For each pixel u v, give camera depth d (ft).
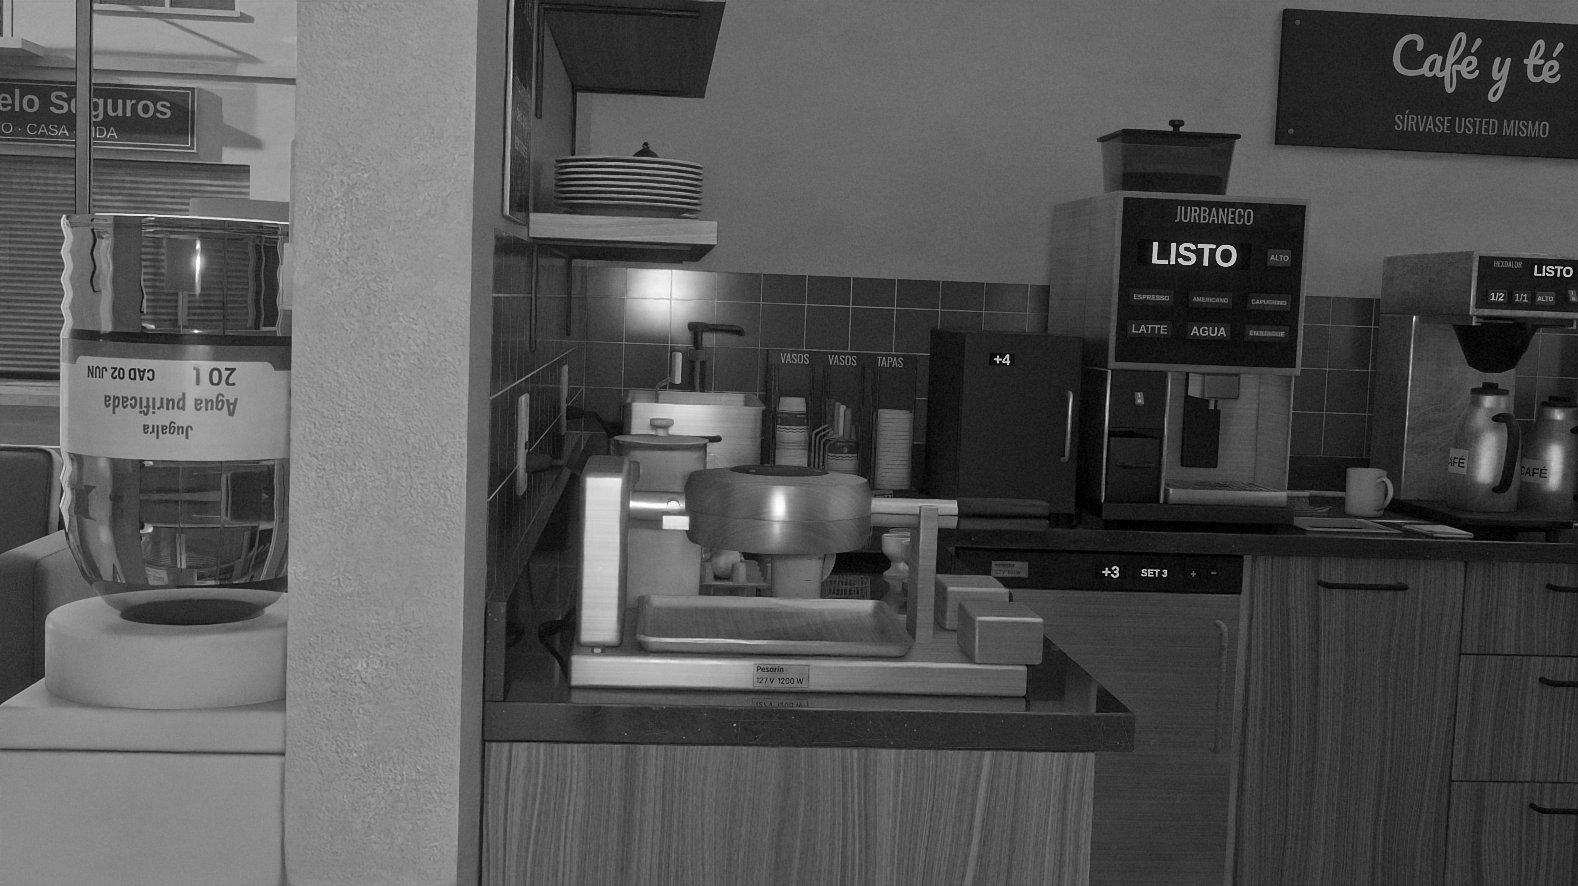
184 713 5.708
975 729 5.657
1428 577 10.849
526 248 6.660
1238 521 10.788
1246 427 11.466
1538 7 12.672
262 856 5.759
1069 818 5.708
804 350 12.449
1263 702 10.832
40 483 16.012
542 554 7.217
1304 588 10.791
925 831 5.673
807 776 5.626
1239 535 10.593
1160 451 10.815
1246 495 10.802
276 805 5.749
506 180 5.620
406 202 4.767
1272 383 11.211
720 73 12.241
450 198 4.775
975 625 5.841
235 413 5.755
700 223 6.788
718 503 5.938
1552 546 10.759
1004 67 12.398
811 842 5.645
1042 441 10.866
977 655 5.845
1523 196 12.783
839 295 12.436
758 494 5.879
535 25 6.827
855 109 12.339
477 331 5.014
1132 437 11.377
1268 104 12.573
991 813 5.686
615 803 5.583
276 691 5.900
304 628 4.843
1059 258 12.079
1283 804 10.899
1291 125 12.533
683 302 12.351
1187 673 10.777
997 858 5.700
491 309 5.411
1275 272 10.710
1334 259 12.710
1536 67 12.642
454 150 4.765
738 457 8.708
